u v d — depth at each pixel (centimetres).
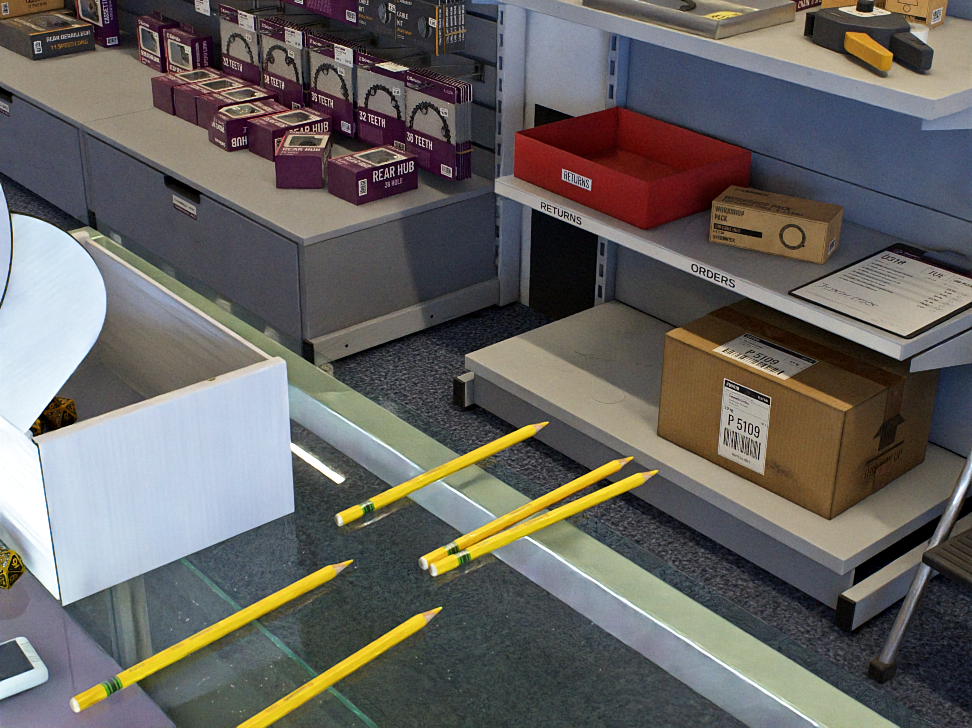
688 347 248.2
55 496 72.8
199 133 357.2
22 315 67.0
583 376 281.5
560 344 294.1
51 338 68.5
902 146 246.6
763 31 221.3
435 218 319.0
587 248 321.5
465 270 331.1
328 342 309.0
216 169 333.5
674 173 280.3
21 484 75.1
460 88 307.4
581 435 272.1
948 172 241.2
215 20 403.2
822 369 239.6
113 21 427.4
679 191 256.5
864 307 225.2
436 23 302.5
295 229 300.6
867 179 254.2
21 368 69.0
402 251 316.0
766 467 243.1
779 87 263.2
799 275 237.1
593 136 288.8
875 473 241.6
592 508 264.6
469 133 314.5
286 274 305.8
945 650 228.7
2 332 67.3
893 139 247.6
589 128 287.2
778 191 270.4
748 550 246.2
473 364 287.9
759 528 238.8
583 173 262.4
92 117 367.7
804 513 238.4
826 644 229.7
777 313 259.5
